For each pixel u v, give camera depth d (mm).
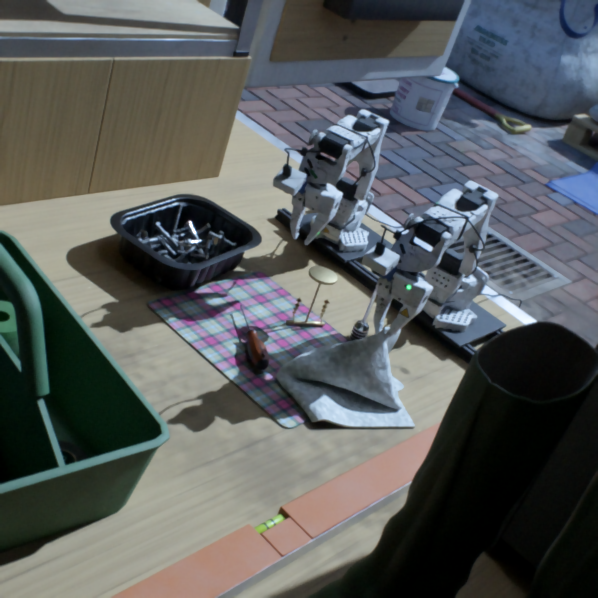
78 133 1437
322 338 1365
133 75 1446
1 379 921
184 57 1502
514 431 739
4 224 1372
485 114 4597
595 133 4836
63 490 868
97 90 1413
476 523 808
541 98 4654
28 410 882
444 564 834
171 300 1330
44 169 1432
